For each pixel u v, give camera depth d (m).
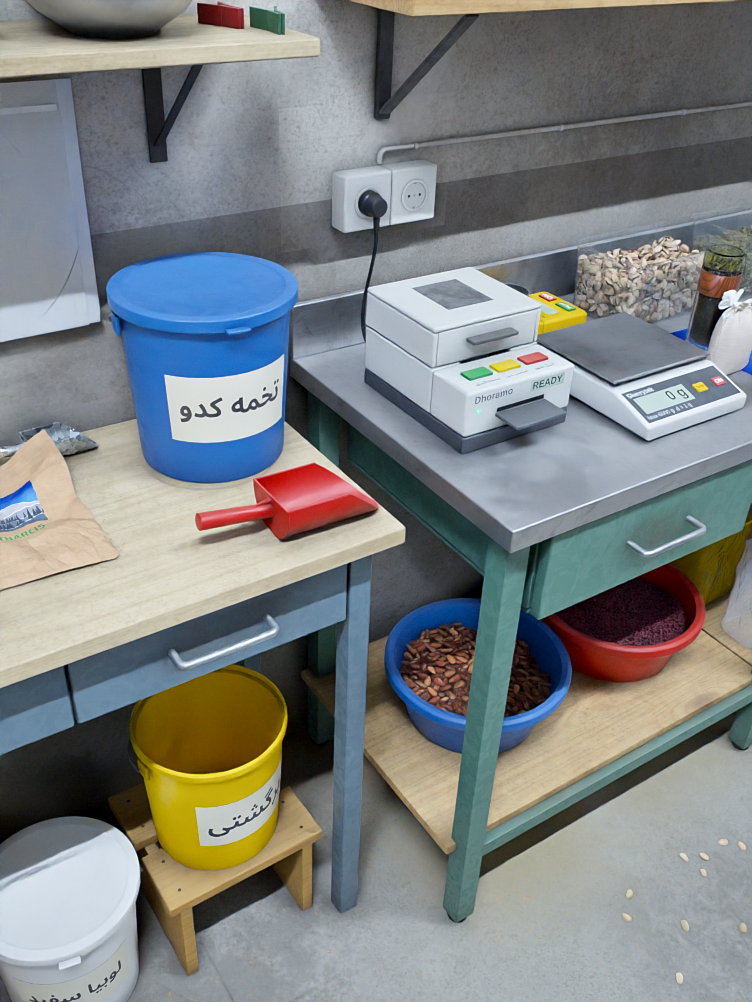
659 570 2.042
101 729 1.738
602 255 1.668
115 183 1.280
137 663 1.153
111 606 1.099
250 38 1.085
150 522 1.237
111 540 1.202
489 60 1.509
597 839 1.850
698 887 1.772
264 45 1.075
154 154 1.286
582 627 1.919
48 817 1.771
